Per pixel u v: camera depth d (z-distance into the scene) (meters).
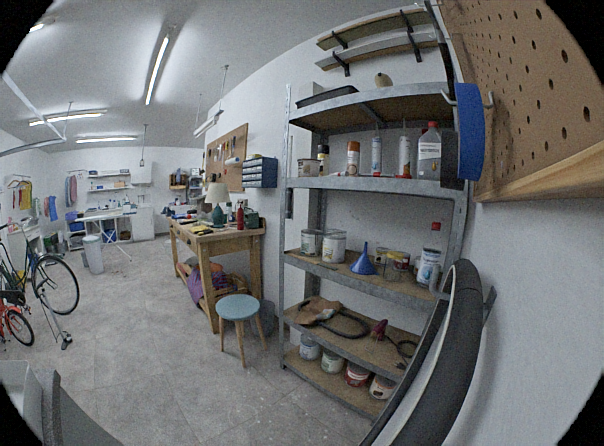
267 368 1.155
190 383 0.888
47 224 1.919
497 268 0.160
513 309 0.086
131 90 1.320
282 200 0.969
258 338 1.476
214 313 1.428
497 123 0.117
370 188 0.634
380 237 0.972
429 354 0.587
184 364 1.038
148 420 0.489
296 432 0.662
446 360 0.090
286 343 1.442
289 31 0.970
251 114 1.660
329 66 0.951
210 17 0.696
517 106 0.058
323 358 1.047
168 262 2.893
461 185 0.258
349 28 0.708
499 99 0.091
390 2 0.523
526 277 0.078
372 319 1.009
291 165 1.363
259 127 1.587
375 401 0.759
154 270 2.502
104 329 1.037
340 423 0.714
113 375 0.662
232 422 0.679
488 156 0.183
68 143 1.807
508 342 0.073
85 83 0.731
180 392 0.790
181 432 0.510
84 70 0.556
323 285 1.280
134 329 1.213
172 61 1.104
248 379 1.033
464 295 0.132
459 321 0.110
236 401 0.837
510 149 0.092
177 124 2.847
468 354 0.082
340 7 0.672
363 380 0.865
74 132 1.560
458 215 0.439
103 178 3.157
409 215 0.850
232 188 1.969
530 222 0.084
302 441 0.602
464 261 0.200
